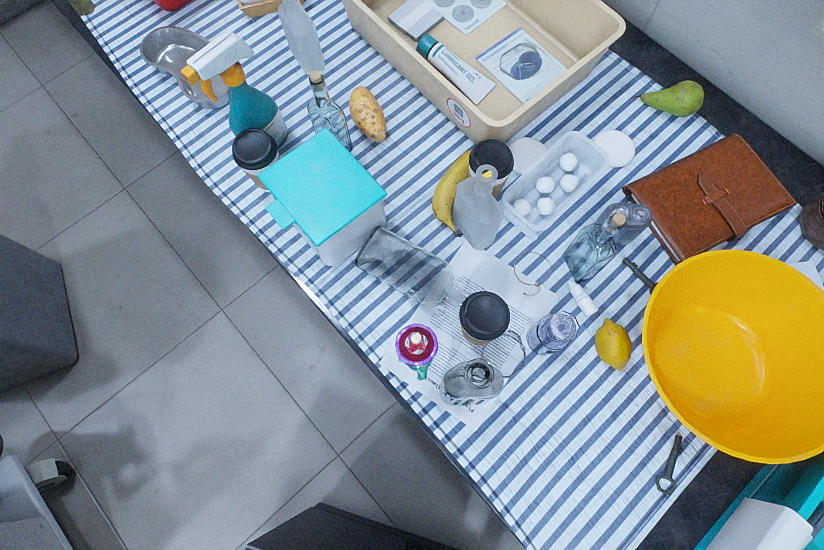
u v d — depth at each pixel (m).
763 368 0.718
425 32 0.919
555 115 0.868
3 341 1.295
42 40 1.997
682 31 0.871
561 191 0.817
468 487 1.452
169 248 1.703
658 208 0.784
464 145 0.850
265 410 1.528
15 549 1.121
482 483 0.680
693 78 0.892
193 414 1.526
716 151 0.817
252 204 0.818
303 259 0.787
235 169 0.840
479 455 0.691
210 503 1.445
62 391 1.552
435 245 0.792
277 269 1.675
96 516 1.437
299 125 0.867
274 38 0.928
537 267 0.779
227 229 1.723
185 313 1.629
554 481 0.679
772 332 0.711
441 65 0.873
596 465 0.685
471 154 0.728
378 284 0.772
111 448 1.497
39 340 1.425
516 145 0.837
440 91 0.806
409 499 1.444
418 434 1.501
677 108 0.827
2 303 1.337
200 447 1.495
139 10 0.953
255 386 1.551
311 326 1.611
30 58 1.969
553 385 0.720
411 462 1.476
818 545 0.648
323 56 0.914
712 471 0.683
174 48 0.918
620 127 0.859
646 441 0.695
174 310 1.632
